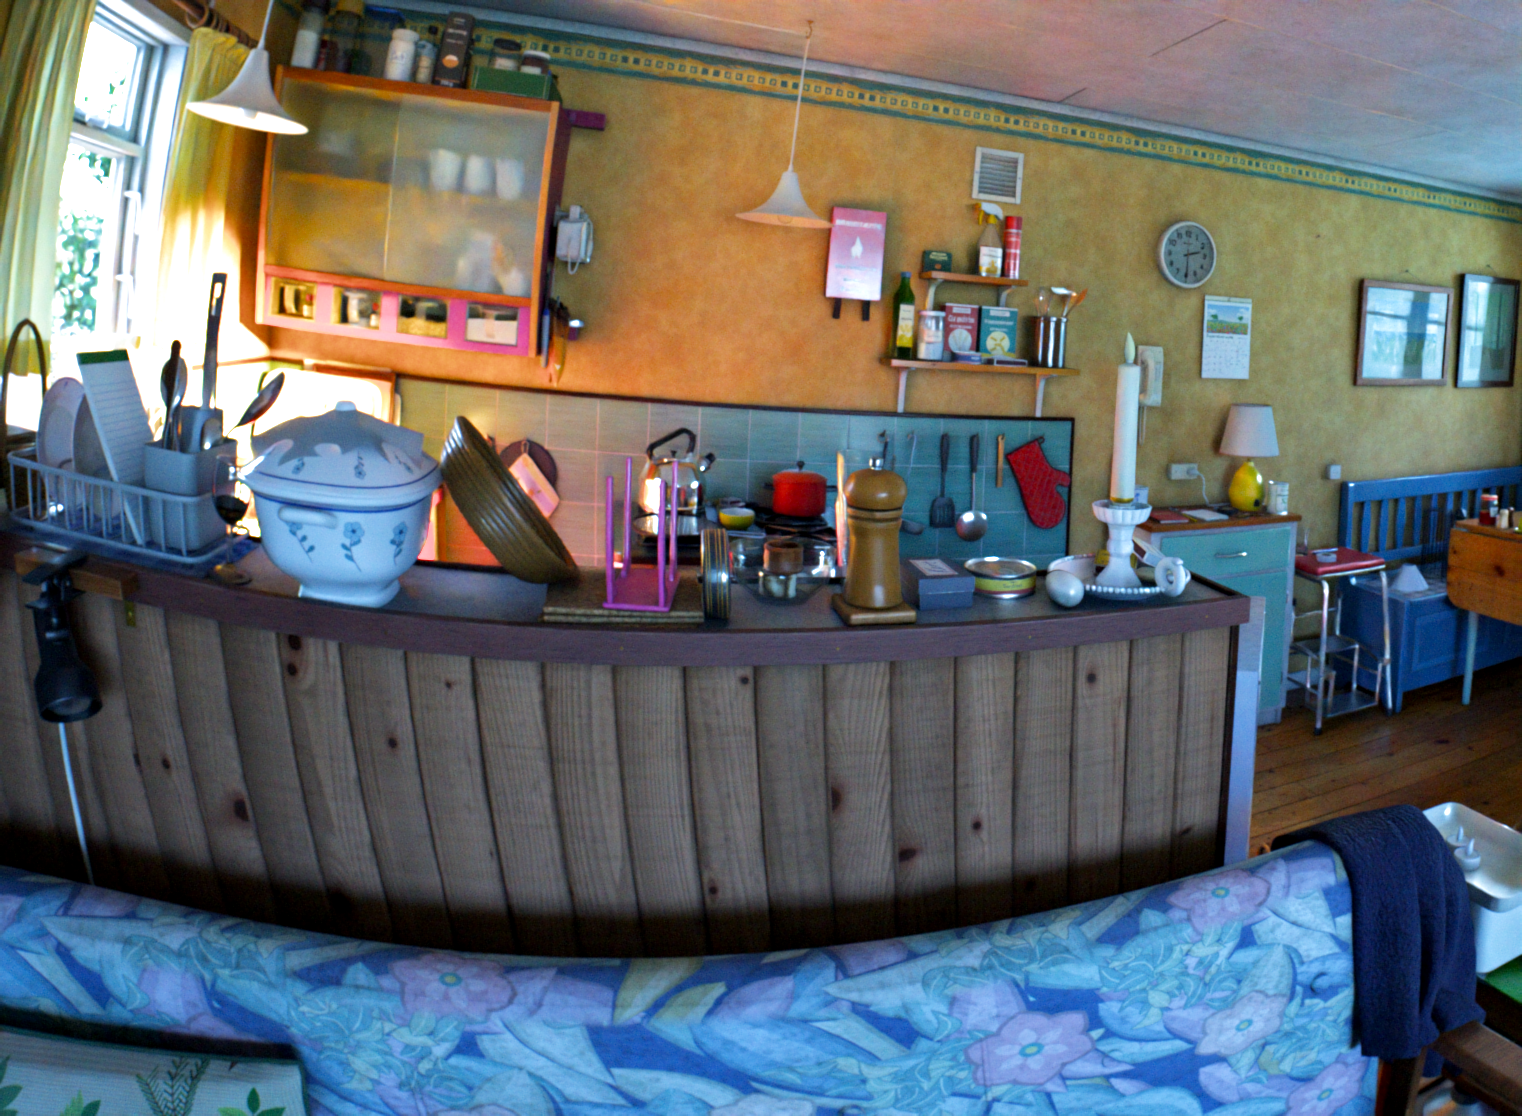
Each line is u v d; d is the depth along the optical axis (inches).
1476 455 160.86
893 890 30.65
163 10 40.99
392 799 20.84
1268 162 140.46
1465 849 41.11
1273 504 124.25
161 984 9.28
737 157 99.61
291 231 63.08
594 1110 16.36
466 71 76.61
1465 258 162.82
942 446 108.93
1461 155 139.92
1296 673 135.11
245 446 55.99
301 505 19.92
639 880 25.40
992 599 37.98
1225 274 134.59
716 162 98.24
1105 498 121.26
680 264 95.16
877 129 109.04
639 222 92.96
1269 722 120.41
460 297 72.82
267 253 61.53
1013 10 86.77
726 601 29.54
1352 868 33.48
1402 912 32.94
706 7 86.22
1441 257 159.39
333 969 13.85
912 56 102.86
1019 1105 23.50
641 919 25.15
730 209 98.76
